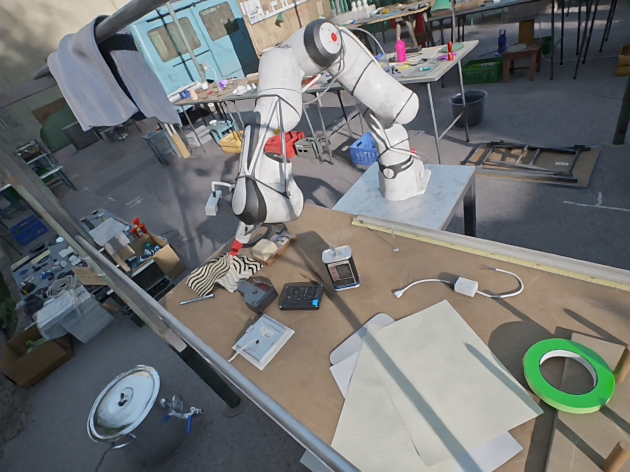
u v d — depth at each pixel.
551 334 0.624
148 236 2.685
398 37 3.801
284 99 0.757
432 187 1.203
